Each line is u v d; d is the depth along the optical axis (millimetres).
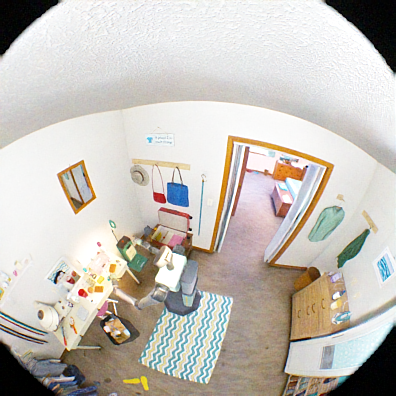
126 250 1869
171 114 1314
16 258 406
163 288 887
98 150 1304
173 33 95
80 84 205
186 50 157
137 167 1797
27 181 560
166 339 1176
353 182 867
